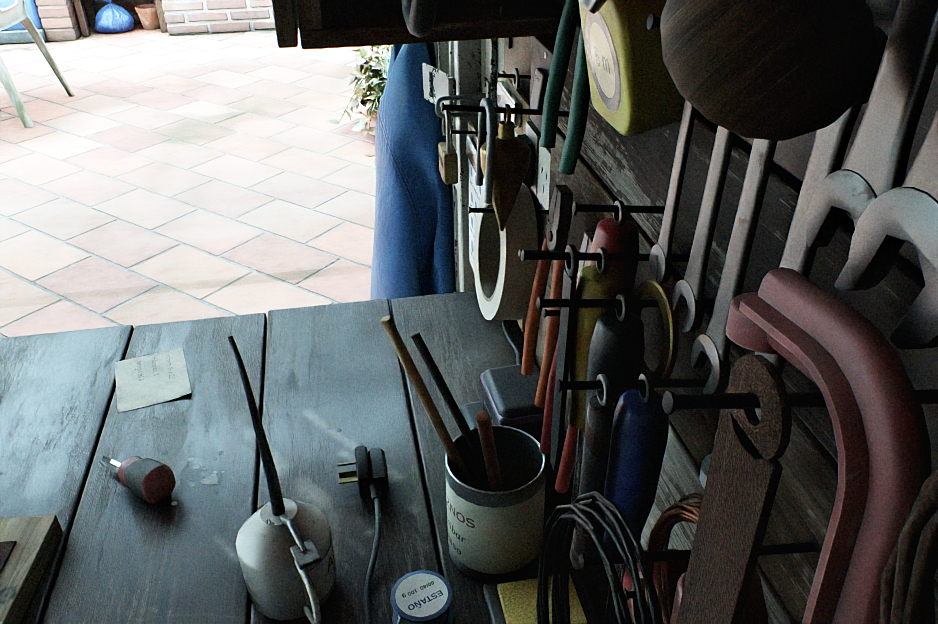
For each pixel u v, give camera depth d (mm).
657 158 439
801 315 212
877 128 213
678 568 407
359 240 2873
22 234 2956
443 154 1017
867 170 218
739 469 219
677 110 367
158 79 4608
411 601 614
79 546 702
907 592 164
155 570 678
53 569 682
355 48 3624
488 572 654
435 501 739
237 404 864
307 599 624
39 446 812
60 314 2479
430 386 885
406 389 904
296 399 870
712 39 190
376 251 1355
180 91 4411
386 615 636
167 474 735
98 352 951
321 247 2831
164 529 716
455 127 1169
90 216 3072
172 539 706
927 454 183
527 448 669
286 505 621
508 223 609
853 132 274
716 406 203
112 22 5499
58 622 637
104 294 2578
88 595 658
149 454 799
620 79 360
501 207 583
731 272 304
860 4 192
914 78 199
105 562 686
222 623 633
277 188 3275
